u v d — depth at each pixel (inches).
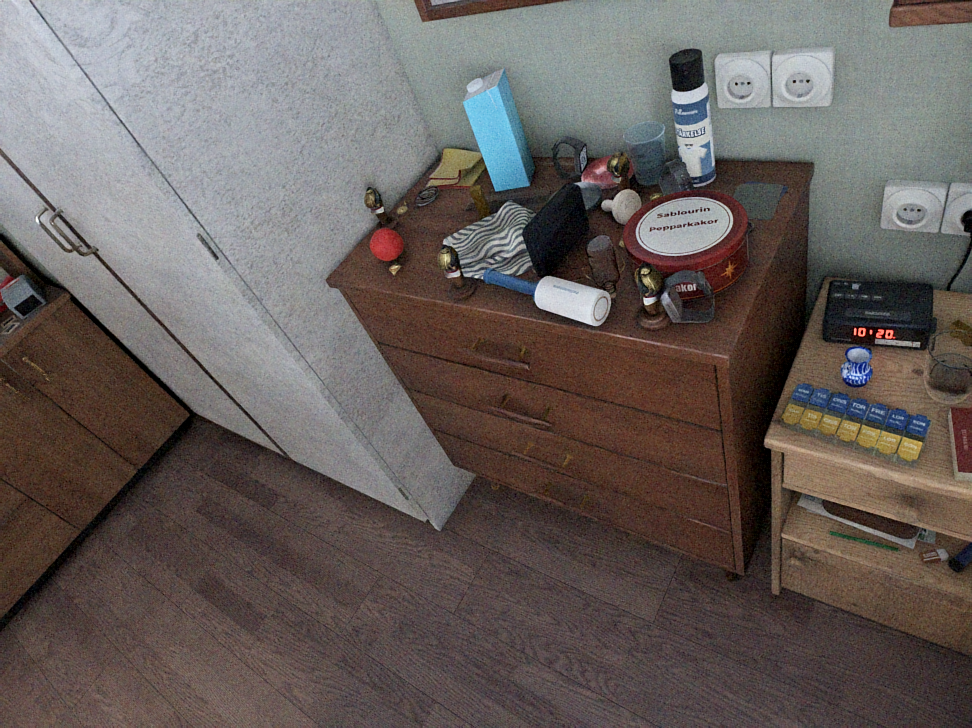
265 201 44.48
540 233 37.63
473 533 68.50
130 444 89.08
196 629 71.77
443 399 55.72
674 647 53.99
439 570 66.76
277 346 48.97
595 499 54.22
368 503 76.19
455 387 52.19
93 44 33.82
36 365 75.94
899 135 35.78
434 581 66.07
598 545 62.77
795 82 36.12
